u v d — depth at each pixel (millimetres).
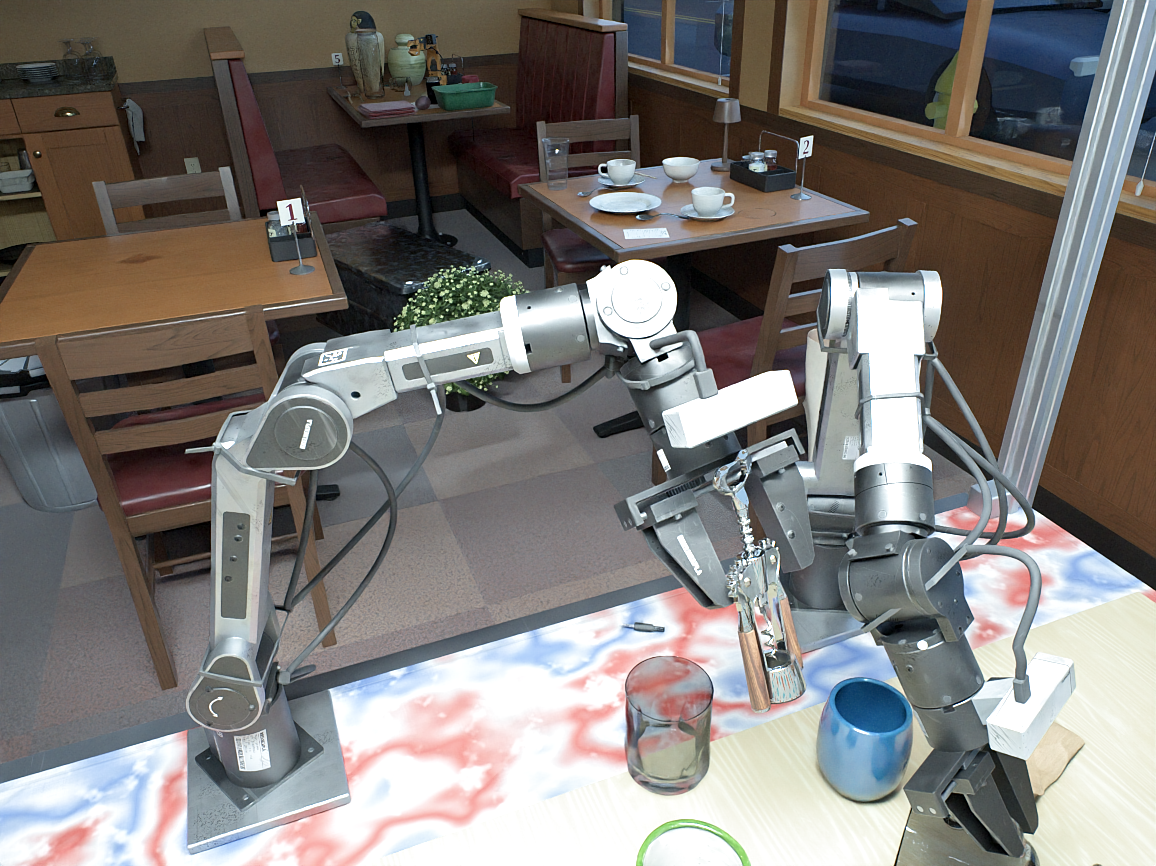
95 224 4170
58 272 2124
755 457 635
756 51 3165
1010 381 2384
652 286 618
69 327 1815
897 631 663
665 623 1014
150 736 894
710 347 2332
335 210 3818
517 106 5042
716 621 1014
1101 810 784
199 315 1853
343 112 4762
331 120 4758
